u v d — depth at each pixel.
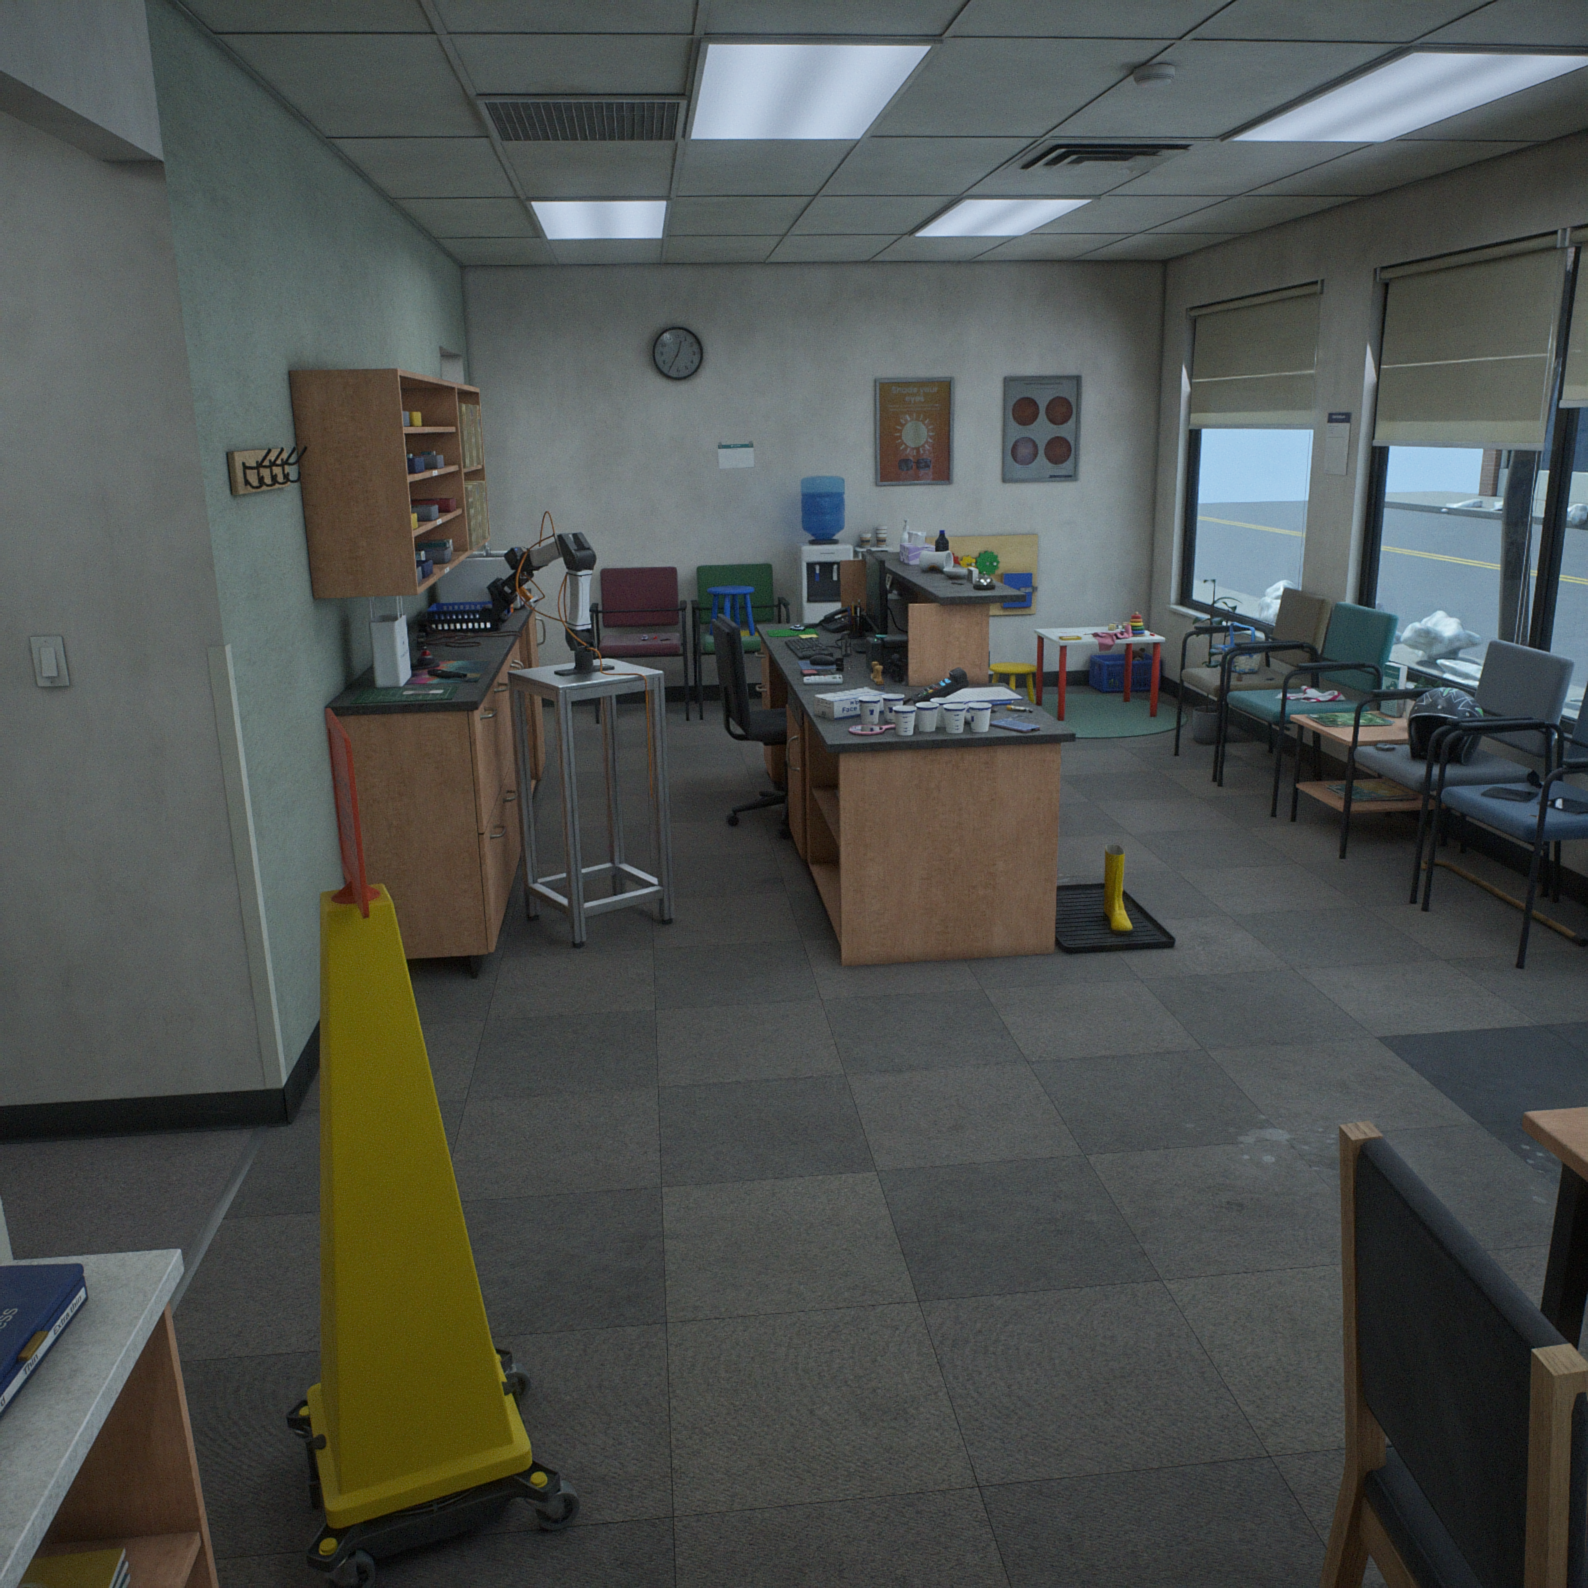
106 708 3.149
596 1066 3.749
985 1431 2.362
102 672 3.126
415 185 5.255
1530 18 3.270
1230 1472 2.255
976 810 4.314
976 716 4.279
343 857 2.045
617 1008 4.121
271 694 3.515
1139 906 4.820
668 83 3.776
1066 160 4.866
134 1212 3.080
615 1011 4.100
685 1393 2.471
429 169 4.941
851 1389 2.473
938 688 4.460
